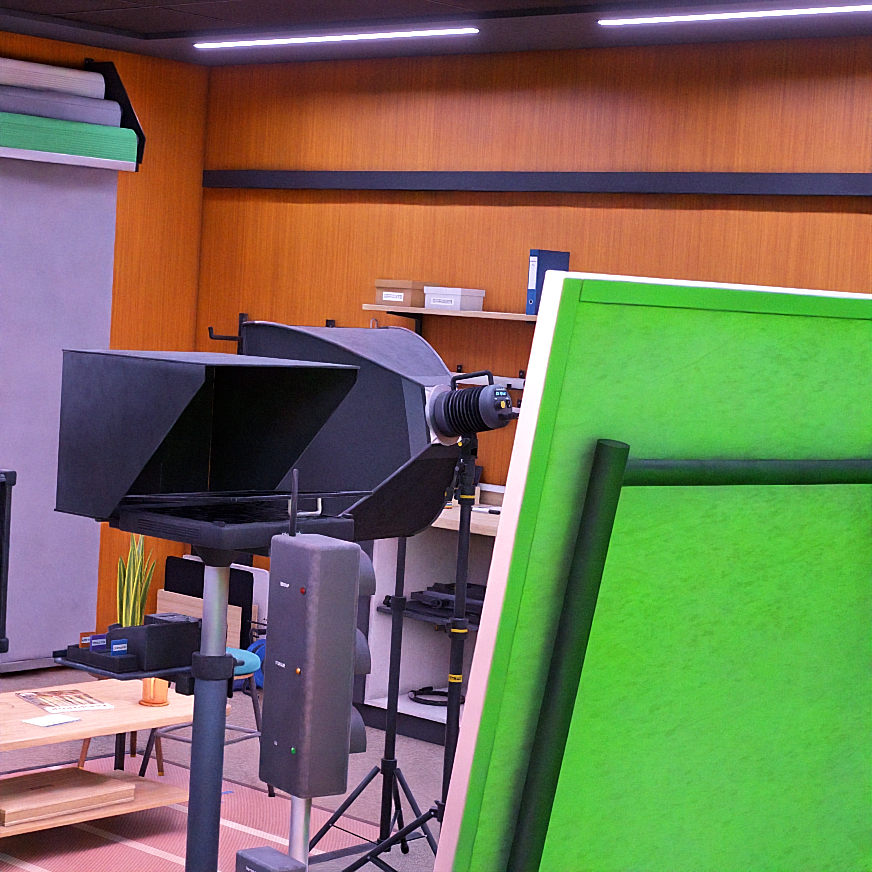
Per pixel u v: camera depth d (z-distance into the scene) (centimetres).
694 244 763.9
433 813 532.1
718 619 141.3
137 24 828.8
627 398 130.2
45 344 853.7
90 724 590.0
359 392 524.1
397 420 524.2
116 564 930.8
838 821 156.0
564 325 124.9
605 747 138.4
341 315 889.4
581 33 754.1
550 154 809.9
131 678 451.0
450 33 776.7
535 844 133.3
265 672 239.2
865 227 715.0
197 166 945.9
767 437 139.0
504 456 827.7
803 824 153.5
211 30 830.3
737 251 751.0
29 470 853.4
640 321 129.0
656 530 135.2
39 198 844.5
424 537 817.9
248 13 774.5
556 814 137.4
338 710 234.6
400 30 776.8
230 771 718.3
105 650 459.7
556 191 800.6
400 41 810.3
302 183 896.4
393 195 867.7
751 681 145.3
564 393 126.9
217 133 942.4
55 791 602.5
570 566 131.5
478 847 134.0
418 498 545.9
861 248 716.2
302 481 523.9
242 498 422.1
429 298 827.3
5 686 842.0
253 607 908.3
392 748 590.6
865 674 152.7
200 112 944.2
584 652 130.8
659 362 131.0
